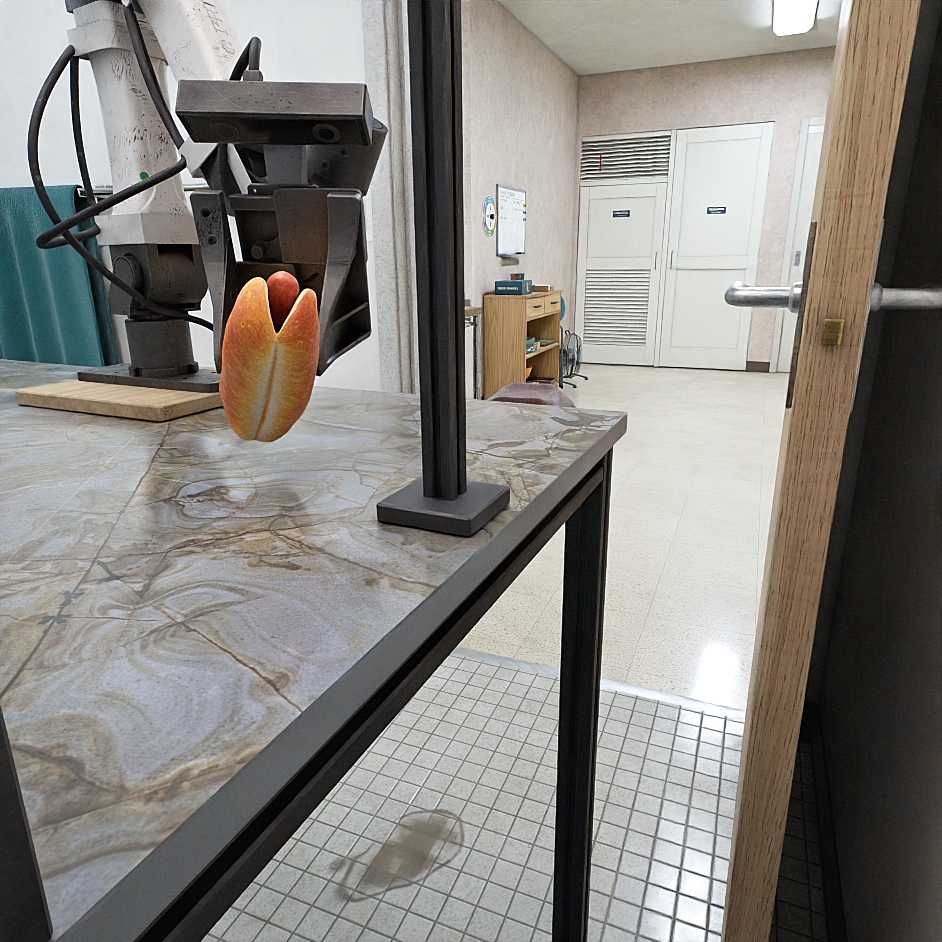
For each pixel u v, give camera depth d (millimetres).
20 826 145
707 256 6286
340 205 460
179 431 605
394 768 1485
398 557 348
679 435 4189
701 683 1770
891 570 981
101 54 636
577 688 733
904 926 748
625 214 6463
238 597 309
